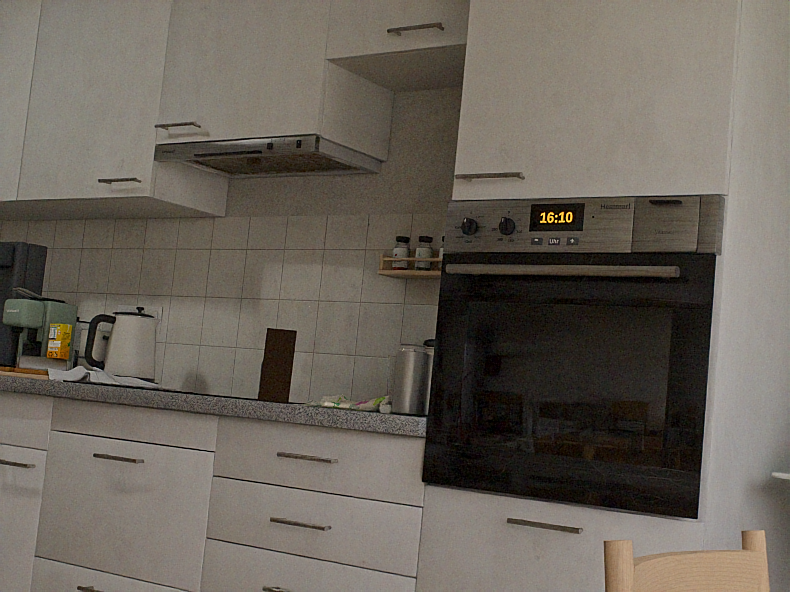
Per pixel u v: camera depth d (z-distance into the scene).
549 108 2.480
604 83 2.416
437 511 2.504
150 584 2.939
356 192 3.483
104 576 3.032
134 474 3.020
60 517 3.154
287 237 3.602
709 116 2.280
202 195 3.670
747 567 1.266
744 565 1.263
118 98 3.627
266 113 3.274
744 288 2.338
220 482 2.854
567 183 2.433
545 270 2.347
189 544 2.884
